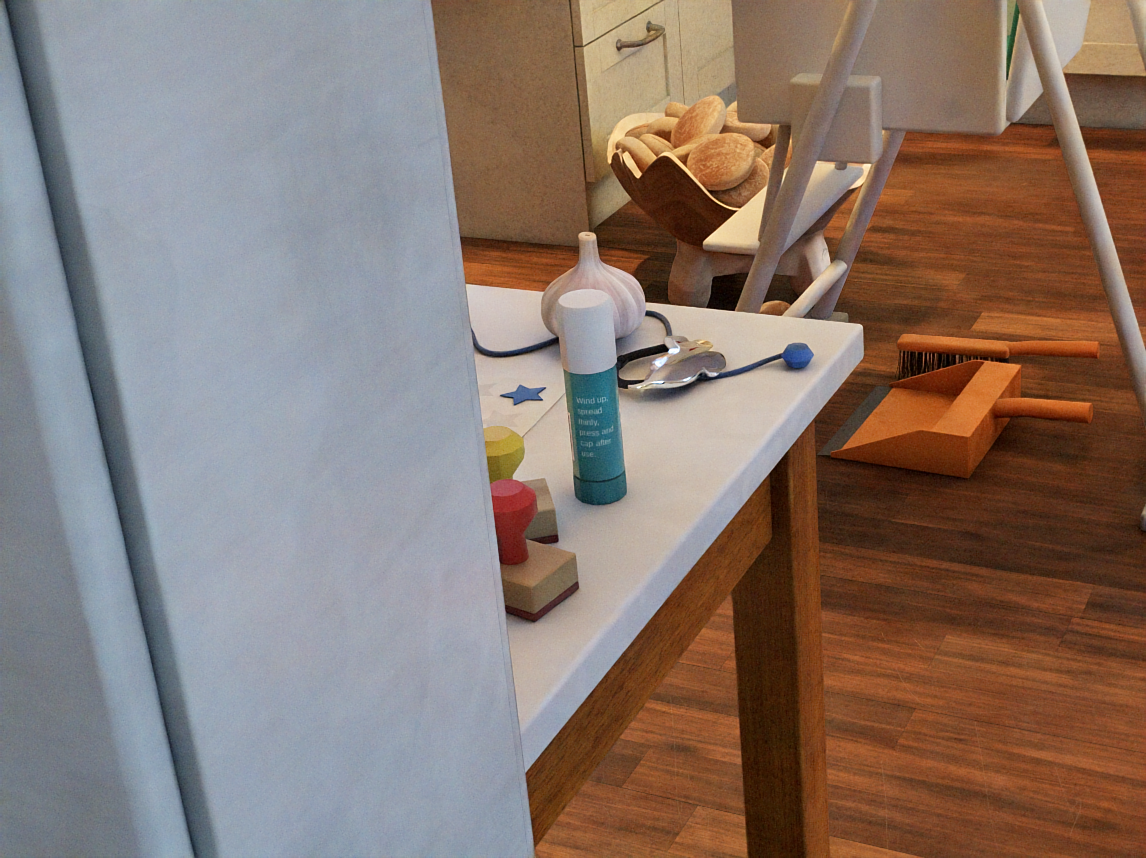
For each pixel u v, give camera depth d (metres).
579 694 0.752
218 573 0.438
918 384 2.612
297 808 0.482
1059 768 1.813
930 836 1.738
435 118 0.502
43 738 0.439
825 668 2.008
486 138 3.279
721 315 1.064
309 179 0.452
